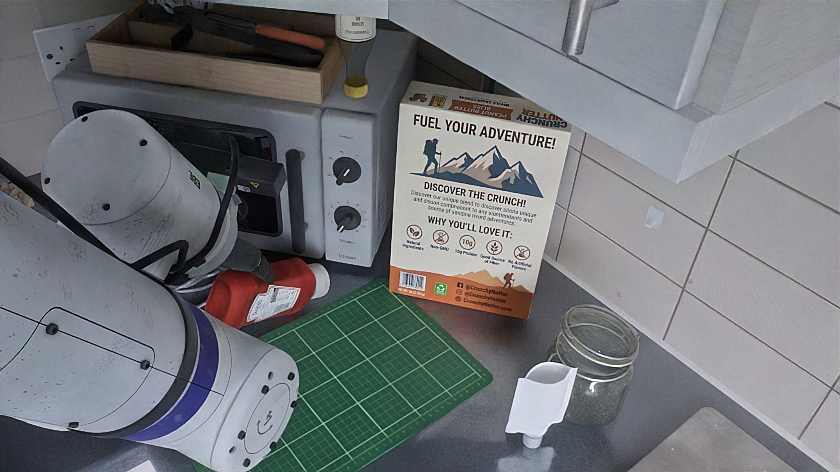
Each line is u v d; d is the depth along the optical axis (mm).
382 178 1013
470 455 827
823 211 733
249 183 762
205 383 458
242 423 502
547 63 530
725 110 458
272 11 1063
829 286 758
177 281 1023
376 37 1093
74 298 335
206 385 460
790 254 781
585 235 1023
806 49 492
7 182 1114
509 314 1001
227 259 763
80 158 554
